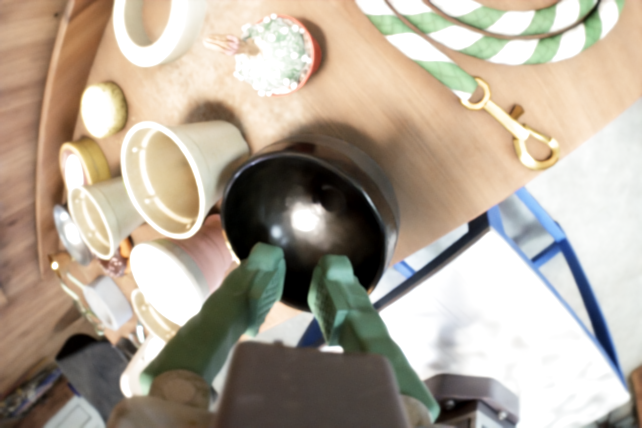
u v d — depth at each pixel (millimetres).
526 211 1013
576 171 886
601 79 152
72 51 273
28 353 1020
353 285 149
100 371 1142
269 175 244
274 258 147
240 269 144
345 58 217
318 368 52
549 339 361
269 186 251
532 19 147
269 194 256
